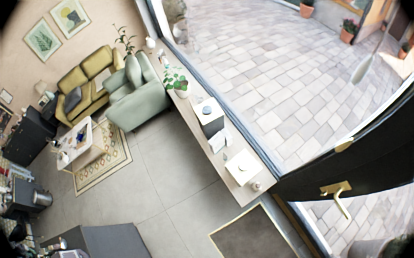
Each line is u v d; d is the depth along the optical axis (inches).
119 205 56.58
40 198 48.47
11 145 48.93
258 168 35.23
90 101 70.28
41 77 55.58
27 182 47.71
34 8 24.06
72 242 22.48
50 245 20.69
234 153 44.17
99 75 75.37
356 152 11.63
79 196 59.31
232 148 44.95
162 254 45.82
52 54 52.79
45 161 73.09
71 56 63.86
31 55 41.00
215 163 43.48
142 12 63.61
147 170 63.32
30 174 69.27
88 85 75.63
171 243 48.03
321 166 18.77
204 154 63.99
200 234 49.12
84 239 23.34
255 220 49.17
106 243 29.86
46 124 73.22
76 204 57.14
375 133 8.56
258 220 49.00
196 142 66.93
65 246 21.40
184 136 68.96
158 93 59.24
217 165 43.14
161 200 56.69
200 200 55.42
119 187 60.60
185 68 63.95
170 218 52.97
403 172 5.92
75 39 58.19
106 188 60.75
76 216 53.84
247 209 51.72
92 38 65.73
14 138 49.70
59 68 62.62
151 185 60.01
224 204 53.72
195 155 64.24
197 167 61.74
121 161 66.44
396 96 5.74
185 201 55.76
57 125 77.52
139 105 58.03
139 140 70.83
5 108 39.65
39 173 68.71
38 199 46.69
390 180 7.68
